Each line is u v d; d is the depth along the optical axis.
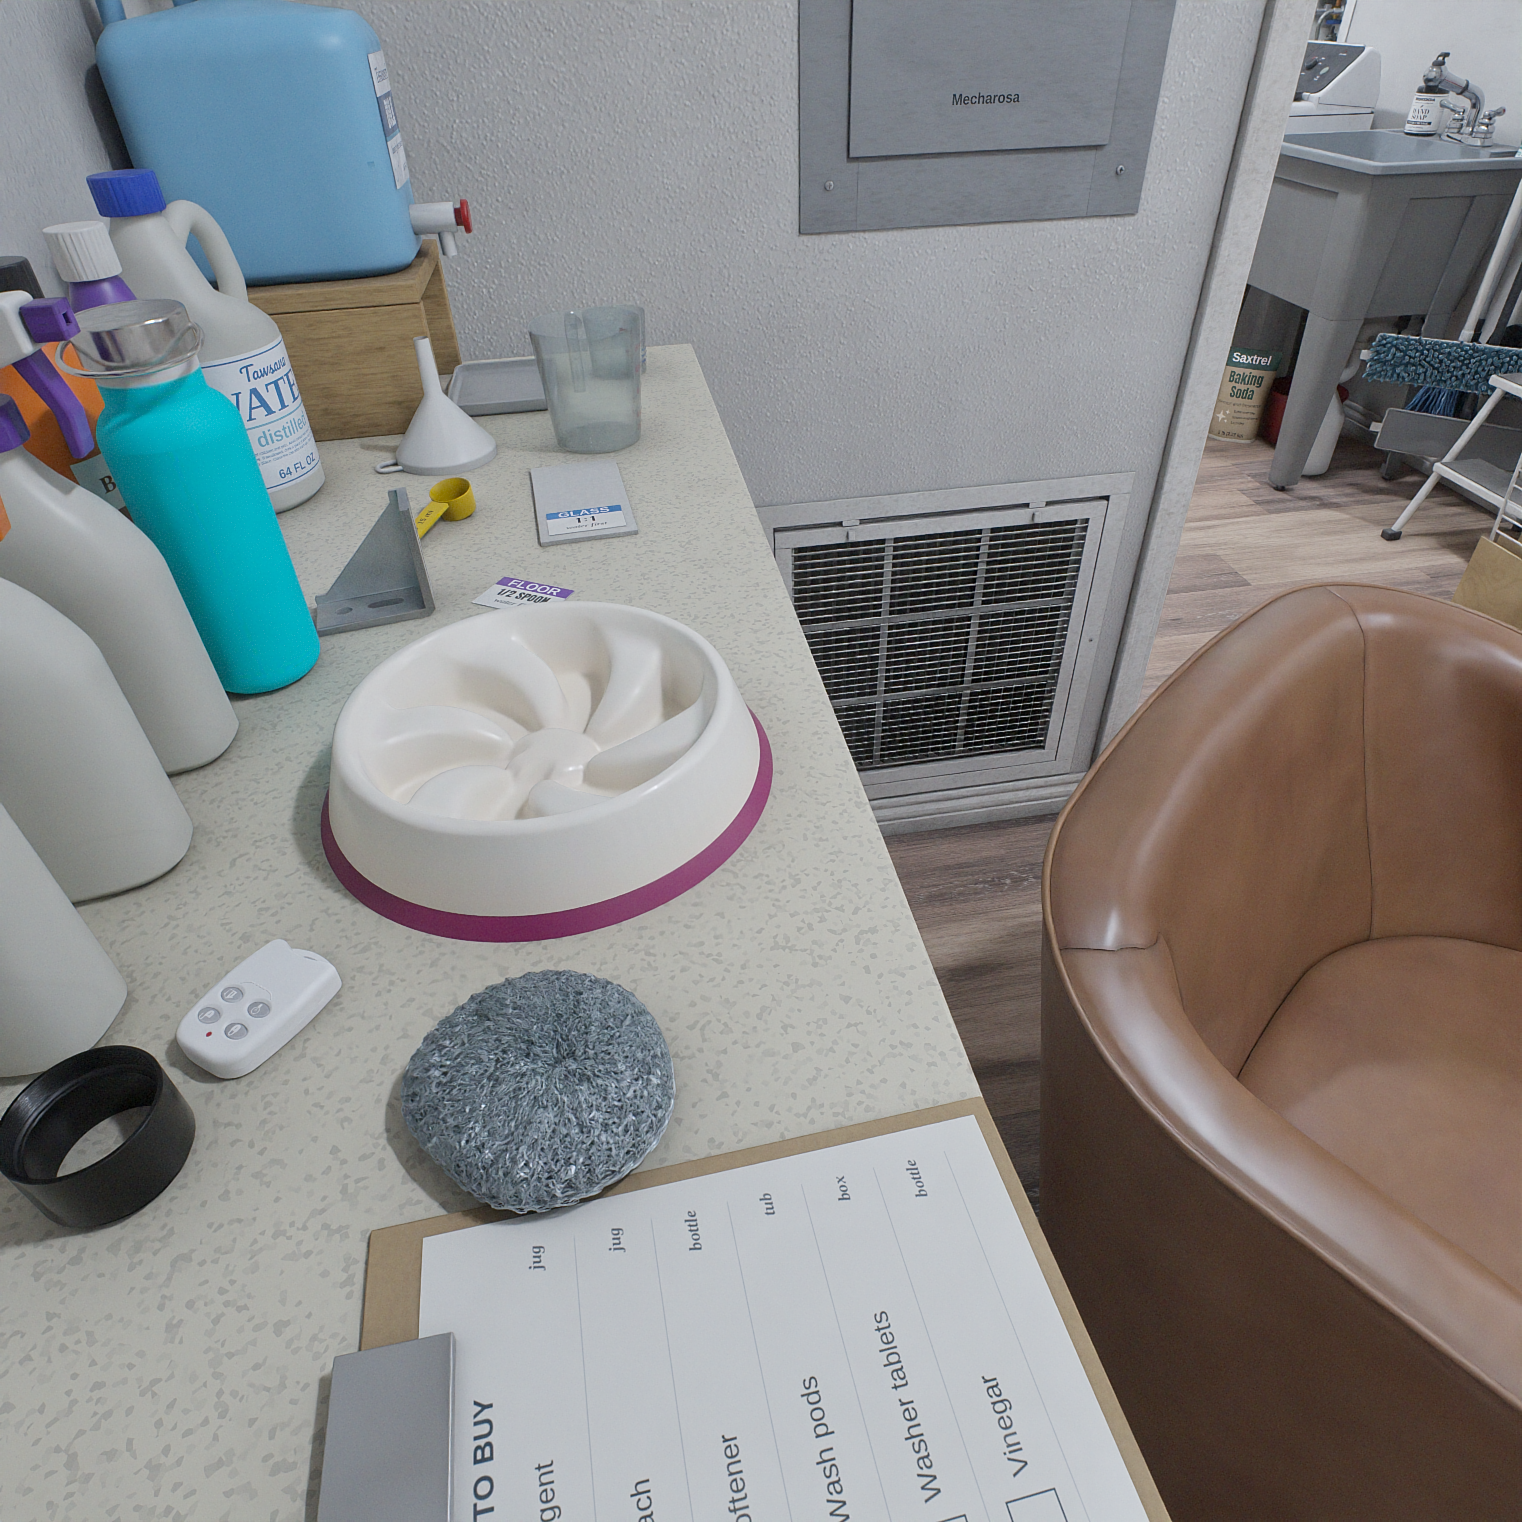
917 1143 0.353
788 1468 0.276
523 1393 0.293
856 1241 0.326
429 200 1.064
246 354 0.732
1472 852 1.013
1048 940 0.641
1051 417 1.343
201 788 0.528
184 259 0.692
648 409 0.978
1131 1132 0.589
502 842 0.424
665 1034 0.397
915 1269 0.318
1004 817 1.804
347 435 0.935
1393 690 0.963
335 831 0.476
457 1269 0.322
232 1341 0.309
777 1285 0.316
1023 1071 1.393
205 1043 0.383
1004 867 1.711
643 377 1.058
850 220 1.144
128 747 0.439
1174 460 1.395
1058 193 1.163
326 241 0.852
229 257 0.752
